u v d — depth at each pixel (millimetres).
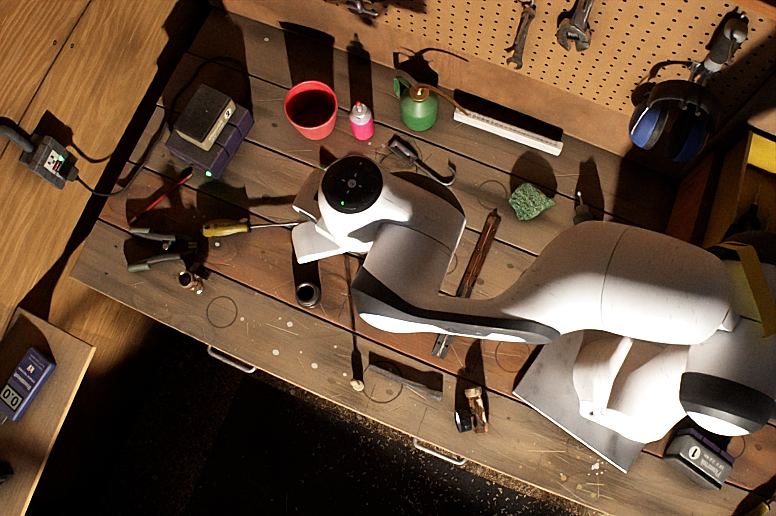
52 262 1459
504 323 737
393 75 1539
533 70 1259
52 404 1325
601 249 688
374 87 1533
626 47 1072
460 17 1195
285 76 1546
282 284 1427
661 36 1006
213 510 2161
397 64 1511
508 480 2165
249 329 1406
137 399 2183
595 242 696
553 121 1459
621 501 1297
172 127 1524
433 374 1373
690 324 640
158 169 1500
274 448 2208
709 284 635
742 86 1025
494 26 1178
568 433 1335
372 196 800
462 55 1362
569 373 1351
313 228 1002
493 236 1436
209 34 1581
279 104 1529
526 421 1344
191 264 1443
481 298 1408
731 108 1130
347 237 902
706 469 1233
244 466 2196
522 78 1348
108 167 1545
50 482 1780
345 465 2189
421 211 826
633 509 1292
